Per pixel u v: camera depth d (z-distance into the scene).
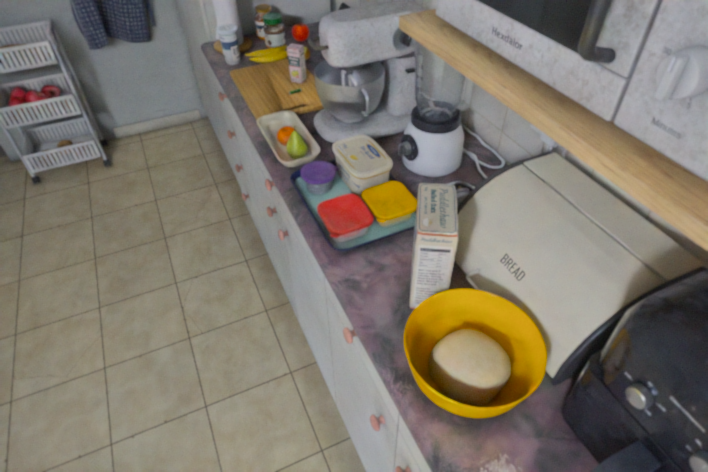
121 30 2.698
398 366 0.881
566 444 0.775
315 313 1.515
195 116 3.248
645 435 0.620
